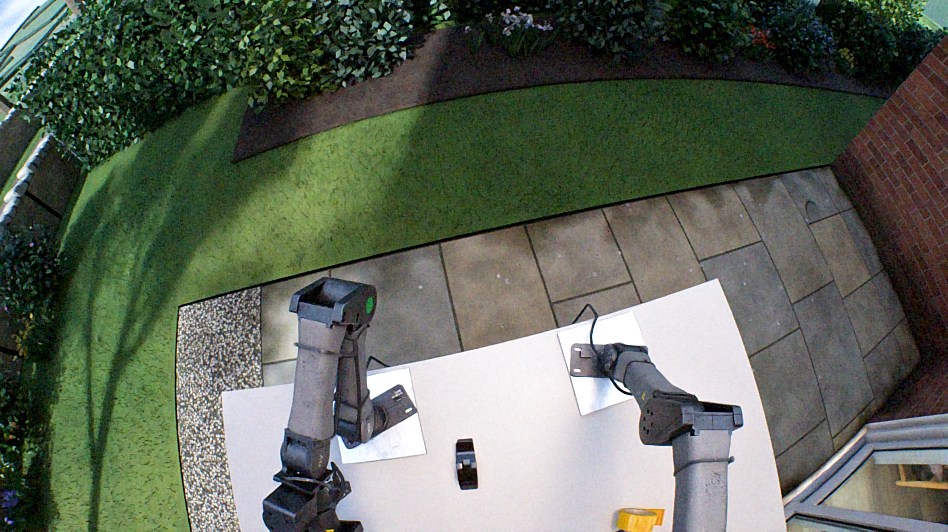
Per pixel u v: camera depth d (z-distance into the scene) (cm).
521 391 74.7
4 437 92.4
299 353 44.5
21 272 138.2
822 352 138.5
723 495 24.5
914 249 125.3
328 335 44.4
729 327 76.6
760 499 55.7
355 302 47.9
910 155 115.4
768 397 134.1
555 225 183.6
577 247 177.5
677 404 32.1
